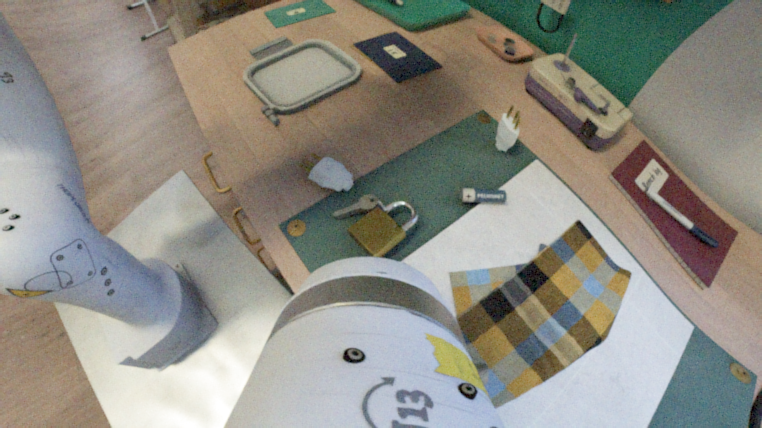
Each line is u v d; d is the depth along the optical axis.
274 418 0.052
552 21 0.524
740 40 0.317
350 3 0.595
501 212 0.351
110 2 2.212
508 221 0.346
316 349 0.075
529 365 0.259
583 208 0.363
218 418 0.347
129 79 1.596
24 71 0.200
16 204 0.189
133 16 2.065
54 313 0.878
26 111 0.210
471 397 0.067
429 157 0.388
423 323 0.094
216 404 0.358
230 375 0.383
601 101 0.415
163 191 0.526
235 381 0.380
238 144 0.382
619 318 0.291
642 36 0.399
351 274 0.118
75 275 0.208
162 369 0.366
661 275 0.326
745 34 0.313
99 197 1.151
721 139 0.375
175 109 1.456
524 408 0.244
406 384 0.064
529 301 0.296
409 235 0.333
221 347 0.403
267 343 0.095
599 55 0.484
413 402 0.059
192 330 0.387
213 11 1.597
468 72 0.490
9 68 0.192
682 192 0.393
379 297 0.101
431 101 0.444
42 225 0.189
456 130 0.415
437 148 0.396
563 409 0.242
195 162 1.288
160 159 1.285
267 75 0.453
